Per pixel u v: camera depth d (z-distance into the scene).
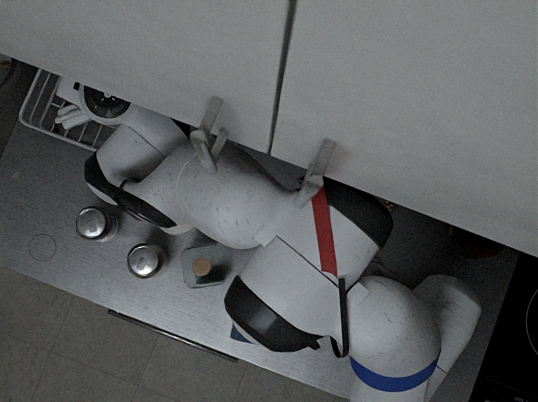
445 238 1.330
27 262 1.302
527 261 1.325
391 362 0.740
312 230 0.701
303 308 0.696
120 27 0.415
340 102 0.396
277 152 0.646
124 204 0.897
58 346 2.111
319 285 0.694
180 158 0.793
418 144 0.423
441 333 0.923
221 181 0.716
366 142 0.470
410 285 1.317
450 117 0.346
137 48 0.451
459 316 0.930
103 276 1.303
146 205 0.840
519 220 0.532
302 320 0.700
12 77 1.537
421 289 0.967
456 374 1.300
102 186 0.951
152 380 2.108
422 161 0.462
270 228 0.718
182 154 0.797
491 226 0.604
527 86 0.271
